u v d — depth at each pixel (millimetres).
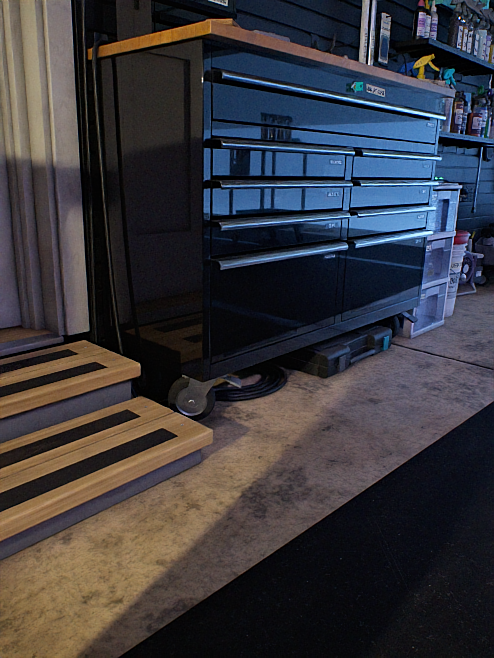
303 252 1471
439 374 1848
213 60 1152
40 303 1570
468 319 2551
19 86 1400
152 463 1119
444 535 1021
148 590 878
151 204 1340
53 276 1499
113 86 1355
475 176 3413
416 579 908
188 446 1187
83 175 1480
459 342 2202
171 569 925
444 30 2749
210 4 1345
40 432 1202
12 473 1044
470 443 1372
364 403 1605
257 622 815
